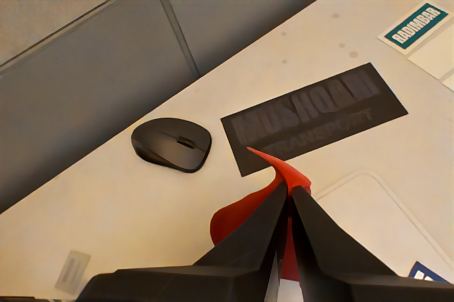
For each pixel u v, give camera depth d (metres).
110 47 0.351
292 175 0.117
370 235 0.311
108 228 0.366
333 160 0.356
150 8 0.346
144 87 0.423
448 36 0.404
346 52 0.422
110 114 0.421
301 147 0.369
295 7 0.491
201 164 0.371
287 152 0.369
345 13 0.455
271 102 0.405
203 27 0.410
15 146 0.367
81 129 0.409
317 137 0.371
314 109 0.389
